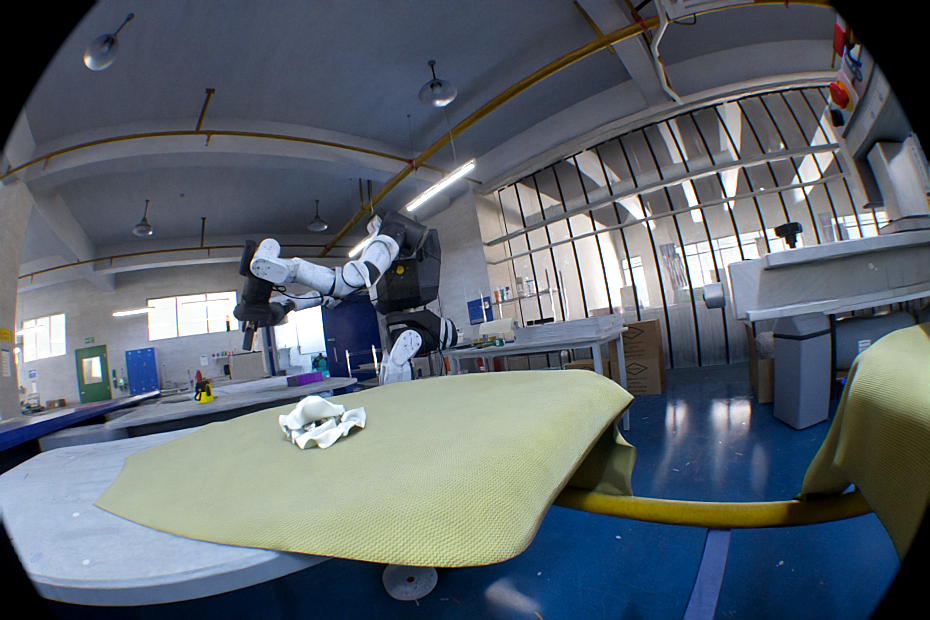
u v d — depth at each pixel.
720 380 2.621
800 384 1.068
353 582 0.945
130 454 0.201
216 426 0.362
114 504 0.090
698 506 0.312
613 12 1.360
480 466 0.174
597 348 1.781
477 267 5.184
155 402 1.408
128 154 1.489
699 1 0.735
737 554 0.591
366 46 2.114
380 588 0.915
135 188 2.478
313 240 6.914
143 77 0.989
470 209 5.135
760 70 1.371
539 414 0.258
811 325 1.022
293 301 1.175
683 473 1.293
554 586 0.824
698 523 0.299
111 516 0.076
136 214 3.045
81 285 3.338
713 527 0.282
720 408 1.933
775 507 0.217
